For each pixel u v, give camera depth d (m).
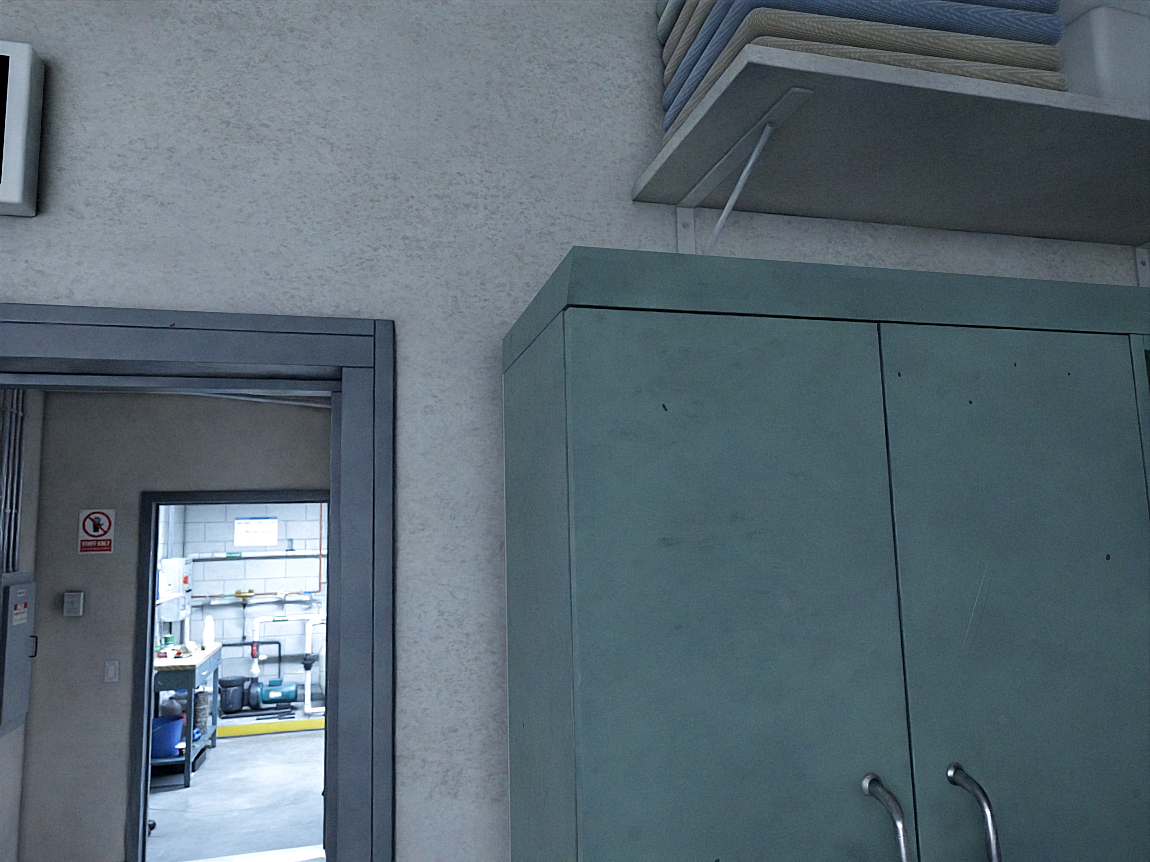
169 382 0.983
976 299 0.799
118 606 4.393
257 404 4.720
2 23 0.912
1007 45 0.877
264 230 0.960
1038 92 0.863
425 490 0.971
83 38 0.934
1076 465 0.822
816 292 0.752
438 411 0.988
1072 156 0.990
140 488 4.498
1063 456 0.819
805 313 0.758
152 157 0.937
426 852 0.919
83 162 0.916
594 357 0.697
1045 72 0.884
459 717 0.948
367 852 0.891
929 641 0.749
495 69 1.067
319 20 1.012
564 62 1.096
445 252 1.016
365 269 0.987
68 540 4.370
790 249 1.153
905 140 0.937
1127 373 0.856
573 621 0.674
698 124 0.888
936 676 0.747
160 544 7.087
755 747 0.690
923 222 1.198
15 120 0.861
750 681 0.697
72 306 0.883
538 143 1.070
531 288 1.041
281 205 0.969
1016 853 0.745
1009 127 0.912
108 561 4.409
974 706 0.753
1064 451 0.820
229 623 8.028
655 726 0.669
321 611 8.272
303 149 0.985
